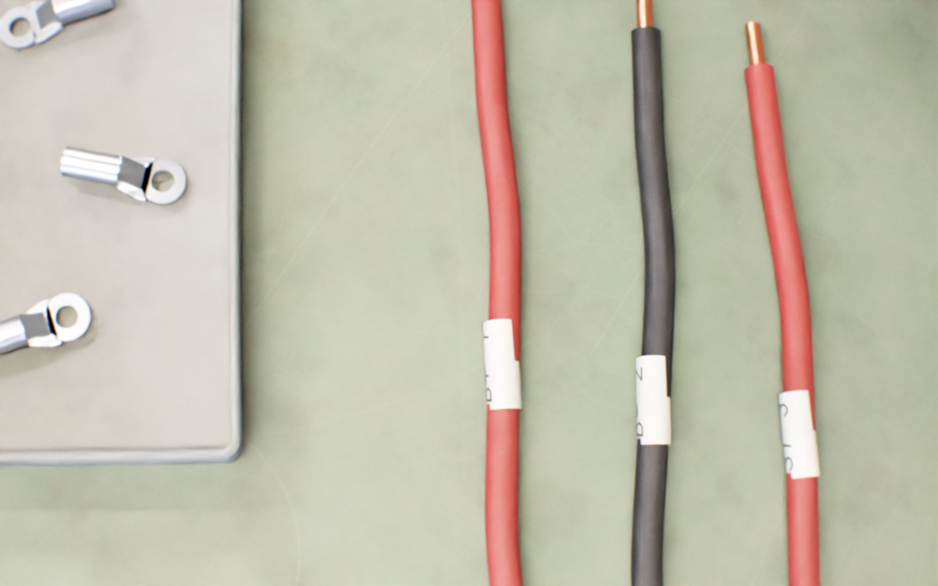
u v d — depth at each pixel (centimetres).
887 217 48.3
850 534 45.5
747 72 48.0
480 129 46.2
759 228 47.5
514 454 43.6
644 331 45.4
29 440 42.4
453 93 47.1
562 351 45.6
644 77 47.0
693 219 47.2
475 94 47.2
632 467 45.1
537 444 44.8
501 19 47.0
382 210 45.9
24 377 42.8
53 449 42.4
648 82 47.0
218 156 45.2
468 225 46.1
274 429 43.8
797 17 49.6
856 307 47.3
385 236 45.7
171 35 45.9
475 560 43.7
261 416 43.9
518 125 47.2
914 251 48.1
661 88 47.2
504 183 45.4
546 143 47.1
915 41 50.1
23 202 44.0
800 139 48.5
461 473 44.3
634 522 43.9
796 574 44.0
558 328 45.8
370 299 45.2
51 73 45.1
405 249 45.7
